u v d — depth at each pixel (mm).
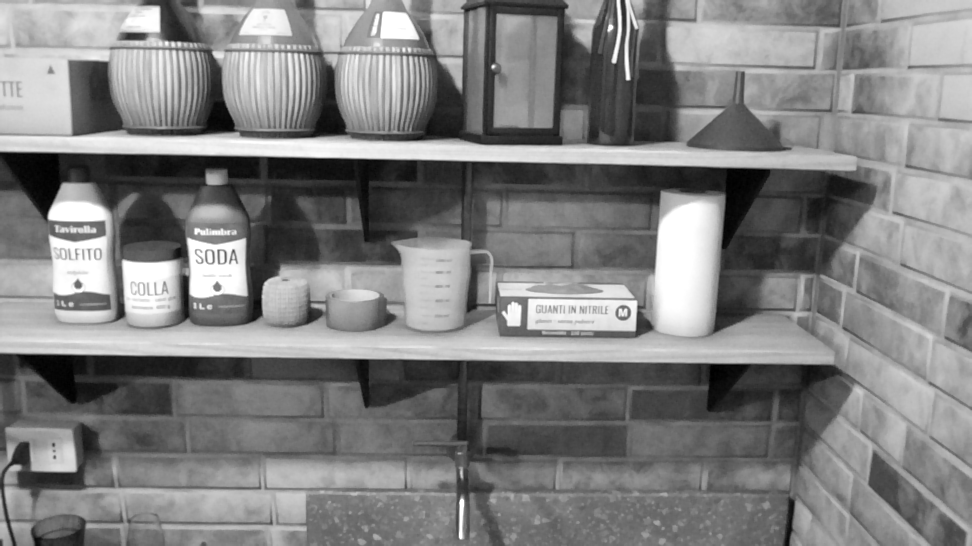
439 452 1618
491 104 1287
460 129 1498
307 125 1336
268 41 1276
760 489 1661
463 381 1553
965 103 1130
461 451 1498
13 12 1429
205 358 1563
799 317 1592
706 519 1637
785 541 1690
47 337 1319
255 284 1539
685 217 1380
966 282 1121
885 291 1332
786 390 1624
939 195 1188
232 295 1395
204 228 1367
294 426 1598
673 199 1387
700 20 1478
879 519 1335
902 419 1280
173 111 1294
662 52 1487
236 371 1570
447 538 1623
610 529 1632
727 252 1561
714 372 1573
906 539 1255
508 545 1631
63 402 1568
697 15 1476
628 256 1556
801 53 1493
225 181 1378
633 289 1569
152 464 1601
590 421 1621
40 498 1605
